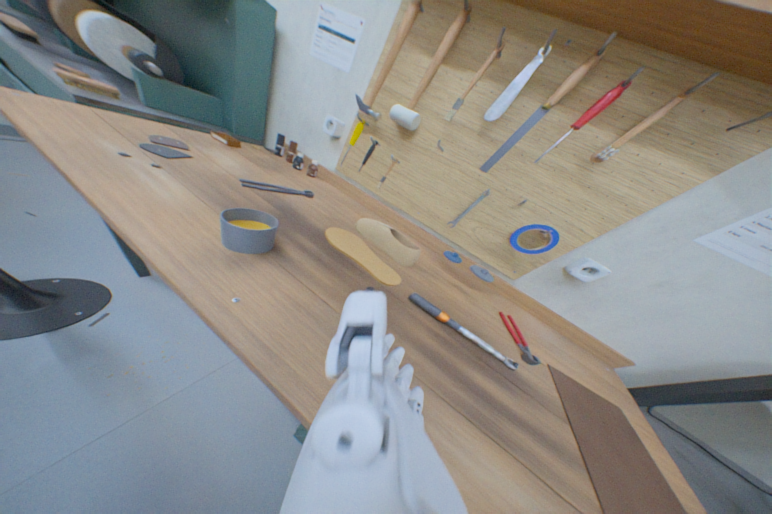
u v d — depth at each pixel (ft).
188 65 2.649
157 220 1.072
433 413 0.884
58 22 2.006
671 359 1.834
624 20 1.133
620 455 1.144
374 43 1.922
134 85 2.631
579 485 0.910
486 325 1.663
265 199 1.739
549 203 1.743
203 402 2.363
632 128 1.352
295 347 0.855
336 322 1.045
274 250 1.277
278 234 1.426
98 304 2.630
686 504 1.082
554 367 1.593
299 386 0.749
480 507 0.694
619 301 1.841
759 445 1.787
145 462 1.889
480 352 1.350
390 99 2.014
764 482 1.887
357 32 1.951
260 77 2.496
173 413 2.199
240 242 1.073
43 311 2.320
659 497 1.031
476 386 1.106
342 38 2.039
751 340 1.537
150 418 2.105
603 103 1.274
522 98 1.549
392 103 2.021
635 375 2.039
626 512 0.893
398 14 1.700
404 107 1.846
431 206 2.282
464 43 1.577
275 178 2.200
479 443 0.867
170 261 0.920
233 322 0.828
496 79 1.575
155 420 2.108
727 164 1.232
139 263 2.944
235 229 1.002
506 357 1.375
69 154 1.176
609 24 1.192
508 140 1.592
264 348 0.800
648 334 1.839
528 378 1.350
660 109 1.203
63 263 2.861
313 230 1.673
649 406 1.841
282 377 0.748
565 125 1.498
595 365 1.928
